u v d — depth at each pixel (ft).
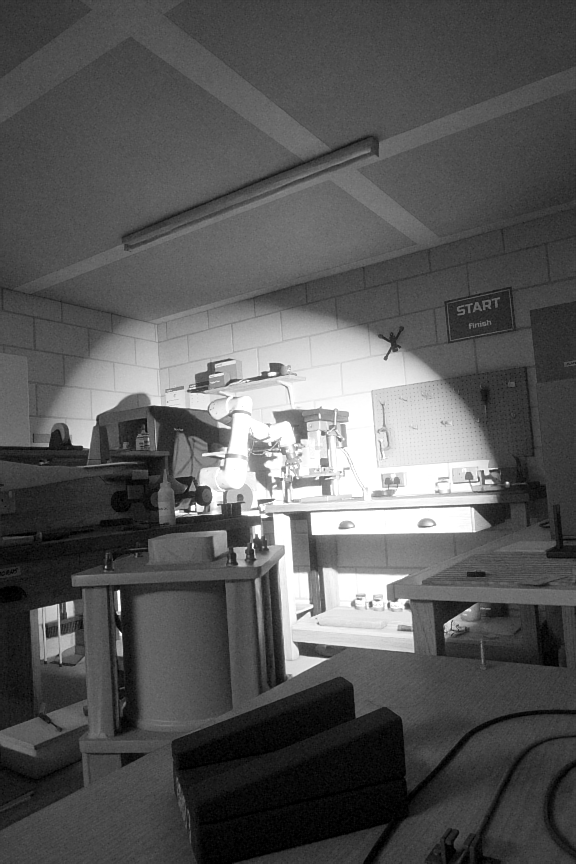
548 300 11.216
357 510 11.042
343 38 6.347
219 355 15.556
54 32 5.968
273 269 13.143
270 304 14.706
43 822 1.594
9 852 1.462
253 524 8.045
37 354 13.637
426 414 12.390
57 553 5.607
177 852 1.425
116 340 15.566
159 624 4.517
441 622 3.161
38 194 9.177
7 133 7.579
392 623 11.333
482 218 11.185
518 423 11.388
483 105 7.684
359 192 9.851
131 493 7.481
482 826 1.426
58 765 6.081
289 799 1.417
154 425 13.661
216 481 10.915
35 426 13.422
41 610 13.090
